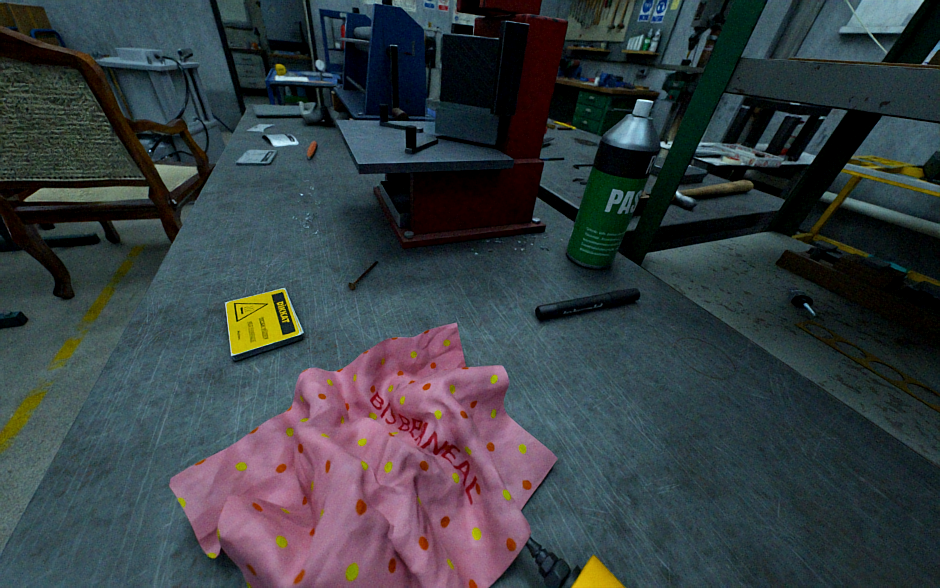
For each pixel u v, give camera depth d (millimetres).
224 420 236
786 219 695
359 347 303
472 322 344
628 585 181
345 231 481
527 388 282
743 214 695
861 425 281
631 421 265
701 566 191
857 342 422
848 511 223
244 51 5850
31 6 2879
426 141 440
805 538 207
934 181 1602
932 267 2154
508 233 510
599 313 375
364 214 533
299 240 449
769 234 694
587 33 4295
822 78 315
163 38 3442
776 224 706
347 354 295
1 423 1038
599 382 294
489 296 383
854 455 257
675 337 353
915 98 269
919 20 504
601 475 228
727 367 323
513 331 338
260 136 858
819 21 2436
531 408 266
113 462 208
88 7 3146
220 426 233
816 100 321
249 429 233
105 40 3300
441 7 4205
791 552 200
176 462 211
